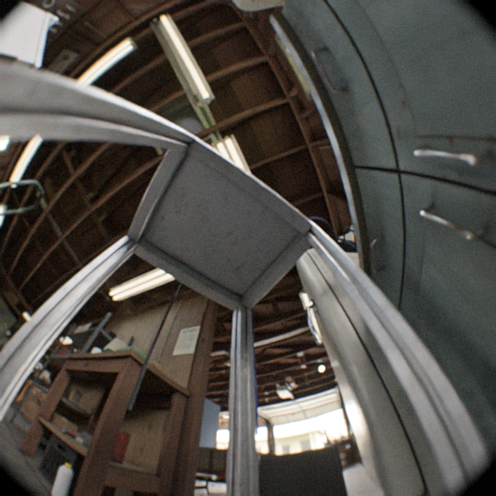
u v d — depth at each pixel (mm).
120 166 2951
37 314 164
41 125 56
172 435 618
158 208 466
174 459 510
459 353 158
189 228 492
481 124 64
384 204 335
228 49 1568
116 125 135
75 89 62
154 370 782
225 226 491
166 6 968
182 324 1597
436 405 69
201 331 1443
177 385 867
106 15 695
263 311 3889
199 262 536
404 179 242
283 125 1985
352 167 403
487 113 50
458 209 146
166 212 472
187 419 759
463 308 158
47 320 173
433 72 83
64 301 222
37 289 3450
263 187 413
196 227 491
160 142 240
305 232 459
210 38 1361
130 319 2060
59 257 3602
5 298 2475
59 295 216
